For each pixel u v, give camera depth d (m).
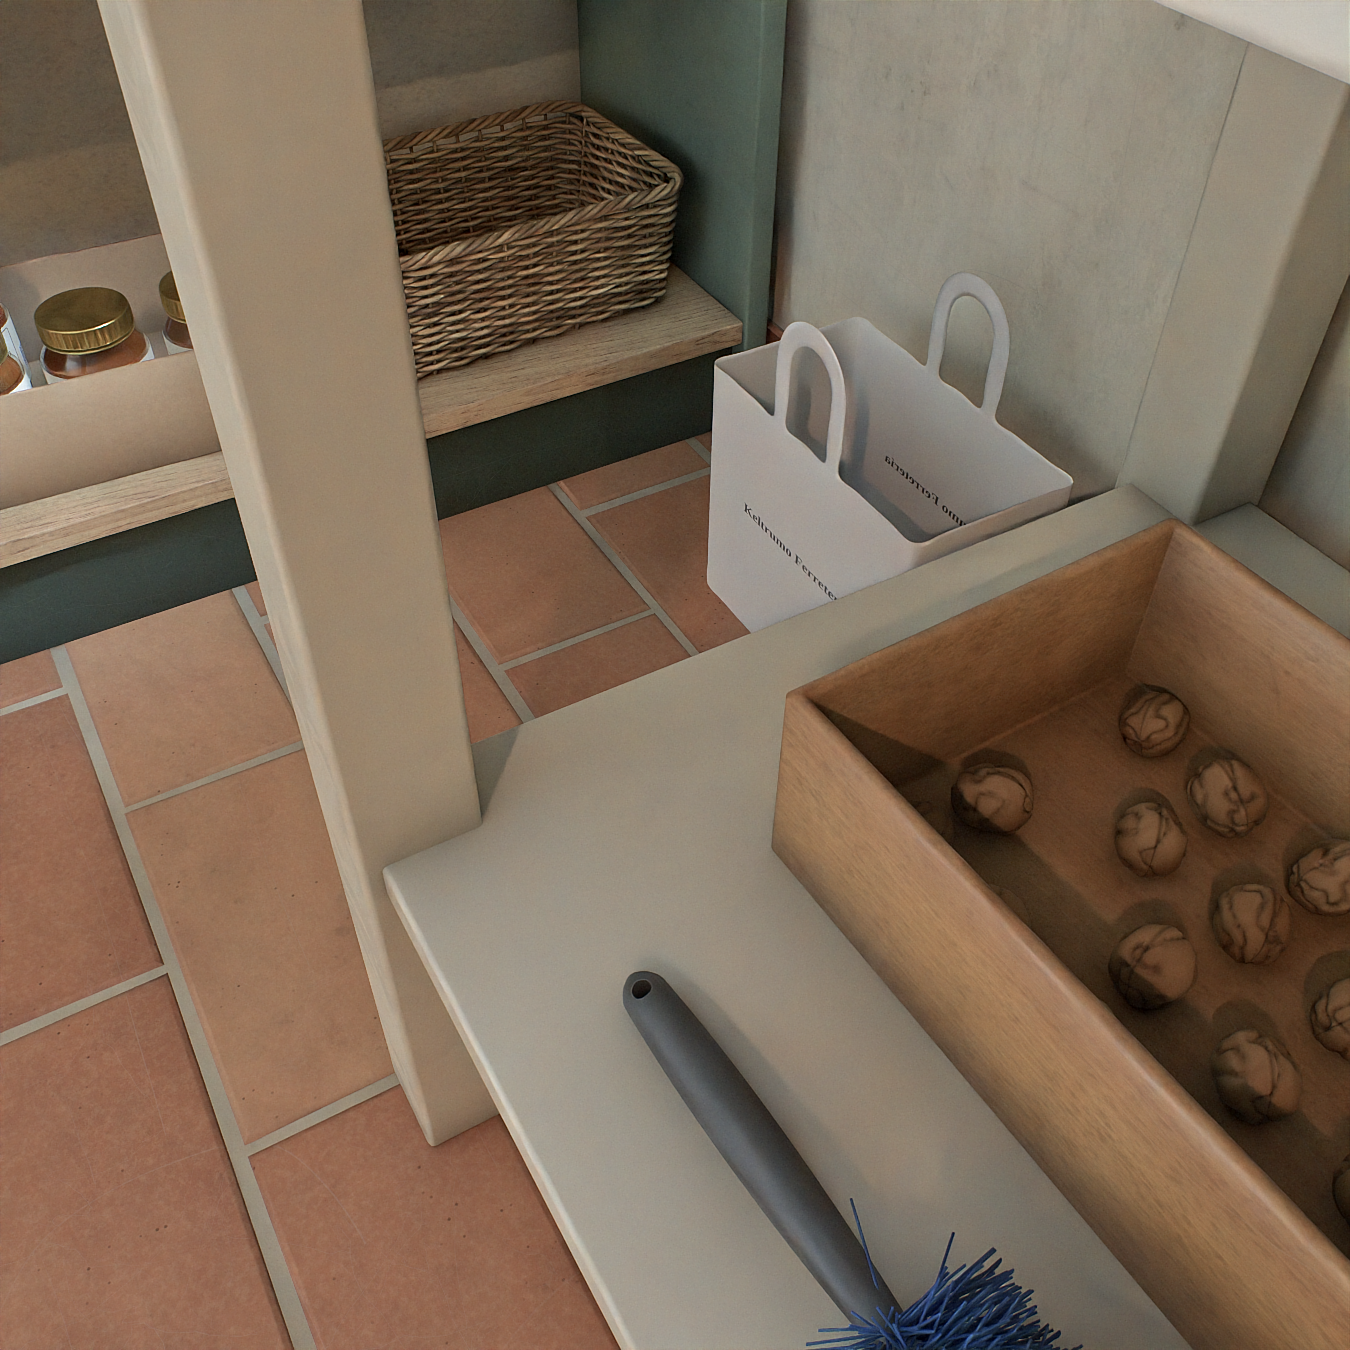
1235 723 0.617
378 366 0.431
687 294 1.231
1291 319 0.683
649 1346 0.448
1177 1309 0.446
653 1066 0.521
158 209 0.413
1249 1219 0.393
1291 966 0.547
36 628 1.045
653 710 0.658
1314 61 0.069
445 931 0.565
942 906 0.482
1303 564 0.741
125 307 0.981
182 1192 0.751
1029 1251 0.472
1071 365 0.927
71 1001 0.840
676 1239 0.474
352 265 0.404
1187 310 0.711
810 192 1.128
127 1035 0.821
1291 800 0.605
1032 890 0.573
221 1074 0.804
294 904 0.891
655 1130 0.503
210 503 1.036
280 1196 0.750
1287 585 0.728
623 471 1.237
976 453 0.955
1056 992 0.438
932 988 0.512
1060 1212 0.482
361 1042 0.818
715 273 1.210
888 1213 0.481
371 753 0.540
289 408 0.424
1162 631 0.636
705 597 1.113
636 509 1.196
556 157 1.279
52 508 0.998
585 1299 0.712
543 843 0.599
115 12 0.356
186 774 0.971
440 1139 0.766
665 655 1.063
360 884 0.594
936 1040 0.526
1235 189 0.659
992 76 0.896
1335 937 0.557
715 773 0.629
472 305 1.096
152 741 0.994
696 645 1.073
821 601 0.957
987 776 0.580
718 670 0.678
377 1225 0.739
